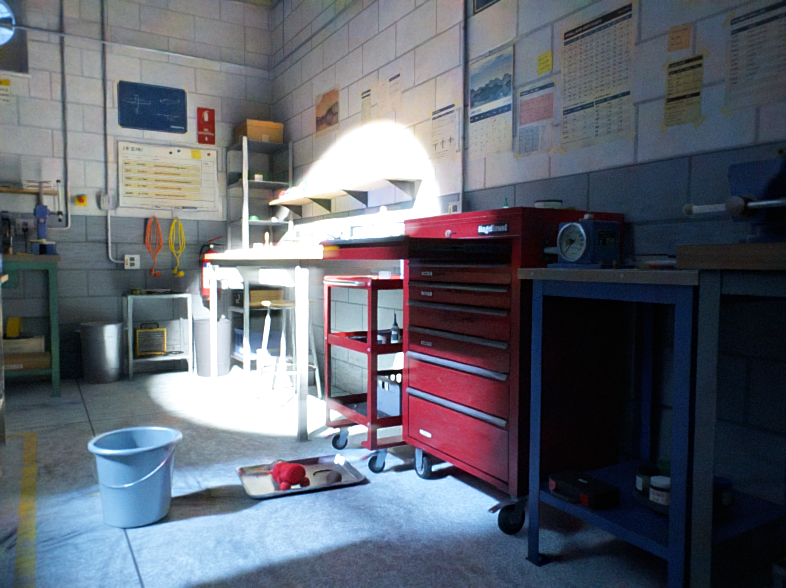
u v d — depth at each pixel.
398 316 3.401
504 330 1.882
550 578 1.655
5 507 2.117
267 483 2.349
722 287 1.089
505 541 1.872
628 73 2.045
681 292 1.319
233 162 4.961
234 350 5.048
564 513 2.085
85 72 4.383
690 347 1.304
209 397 3.838
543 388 1.883
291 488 2.298
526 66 2.469
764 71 1.666
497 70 2.614
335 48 4.021
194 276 4.849
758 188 0.978
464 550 1.812
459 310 2.056
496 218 1.898
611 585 1.621
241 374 4.626
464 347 2.062
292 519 2.024
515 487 1.854
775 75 1.642
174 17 4.672
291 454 2.707
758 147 1.688
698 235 1.846
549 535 1.916
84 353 4.227
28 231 4.208
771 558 1.686
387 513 2.076
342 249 2.014
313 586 1.608
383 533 1.923
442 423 2.188
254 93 5.020
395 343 2.437
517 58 2.514
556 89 2.330
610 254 1.609
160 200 4.678
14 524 1.981
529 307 1.835
